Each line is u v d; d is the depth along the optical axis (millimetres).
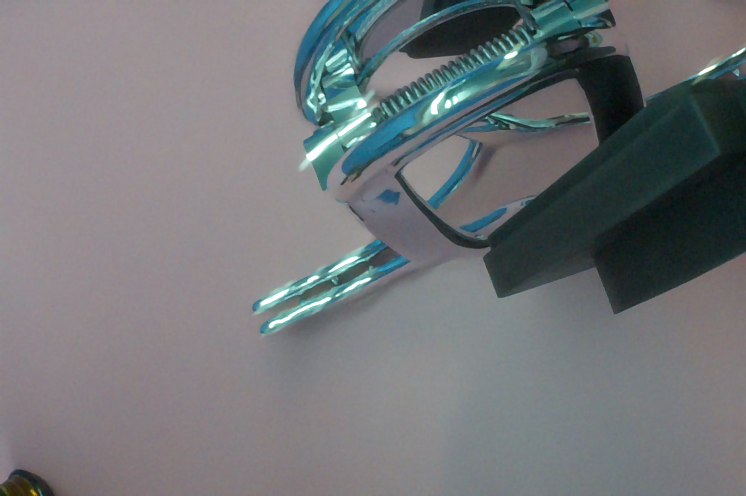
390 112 63
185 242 133
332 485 114
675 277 56
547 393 100
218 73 136
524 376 102
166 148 139
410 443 109
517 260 68
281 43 130
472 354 106
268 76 130
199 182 134
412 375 110
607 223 53
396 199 66
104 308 142
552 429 99
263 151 128
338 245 119
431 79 61
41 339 151
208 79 137
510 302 105
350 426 114
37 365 151
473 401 105
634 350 95
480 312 107
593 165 55
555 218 60
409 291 112
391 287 114
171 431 130
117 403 137
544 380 101
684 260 55
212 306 129
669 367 92
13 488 138
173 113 140
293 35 129
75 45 161
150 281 136
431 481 106
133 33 150
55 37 167
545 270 65
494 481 102
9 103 174
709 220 50
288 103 127
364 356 114
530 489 99
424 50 81
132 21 151
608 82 58
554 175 104
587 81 58
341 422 114
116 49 152
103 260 144
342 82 63
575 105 103
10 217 164
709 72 88
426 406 108
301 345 119
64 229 151
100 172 148
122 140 146
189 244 133
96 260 145
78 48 160
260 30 132
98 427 139
